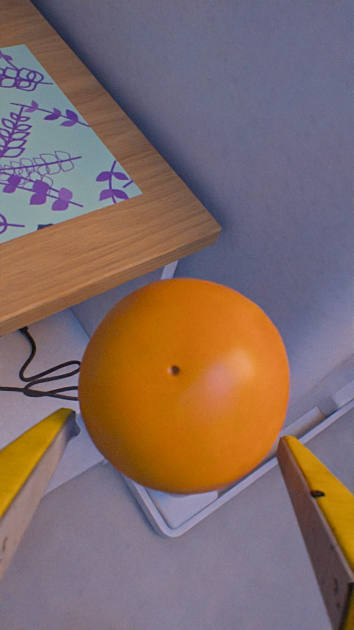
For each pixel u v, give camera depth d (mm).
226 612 960
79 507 1006
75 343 730
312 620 984
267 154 336
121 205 381
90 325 712
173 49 372
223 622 950
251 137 342
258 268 396
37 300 322
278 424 146
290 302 380
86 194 379
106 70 462
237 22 311
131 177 399
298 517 132
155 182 402
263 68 309
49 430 144
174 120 407
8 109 411
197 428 133
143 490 977
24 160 384
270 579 1009
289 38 284
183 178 431
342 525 112
